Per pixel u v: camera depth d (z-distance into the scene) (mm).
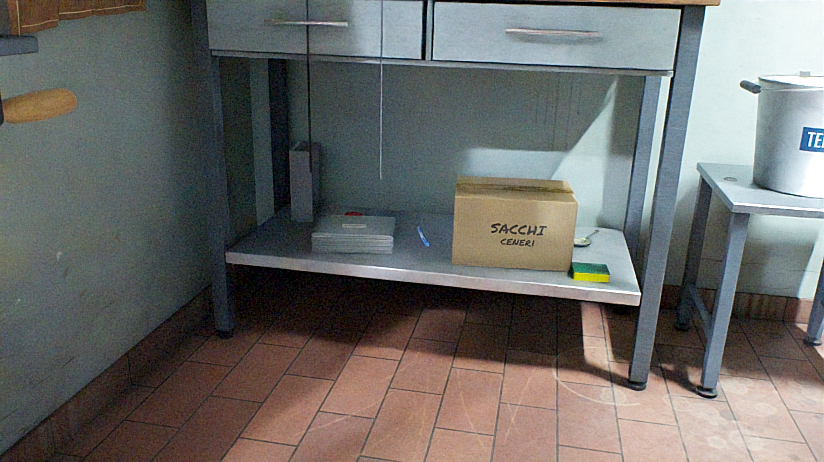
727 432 1402
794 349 1750
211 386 1511
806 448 1358
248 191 2057
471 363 1638
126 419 1387
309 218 1866
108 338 1432
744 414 1465
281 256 1621
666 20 1279
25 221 1170
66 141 1253
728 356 1706
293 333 1757
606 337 1784
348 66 1929
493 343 1736
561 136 1873
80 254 1320
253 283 2052
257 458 1282
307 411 1431
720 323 1467
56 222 1246
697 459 1316
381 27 1362
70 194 1277
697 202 1725
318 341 1721
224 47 1465
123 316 1478
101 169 1360
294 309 1891
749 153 1792
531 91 1852
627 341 1766
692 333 1820
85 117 1299
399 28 1380
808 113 1372
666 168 1378
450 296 2002
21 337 1185
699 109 1782
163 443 1317
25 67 1140
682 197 1861
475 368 1616
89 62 1297
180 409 1425
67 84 1243
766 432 1405
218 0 1435
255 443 1325
